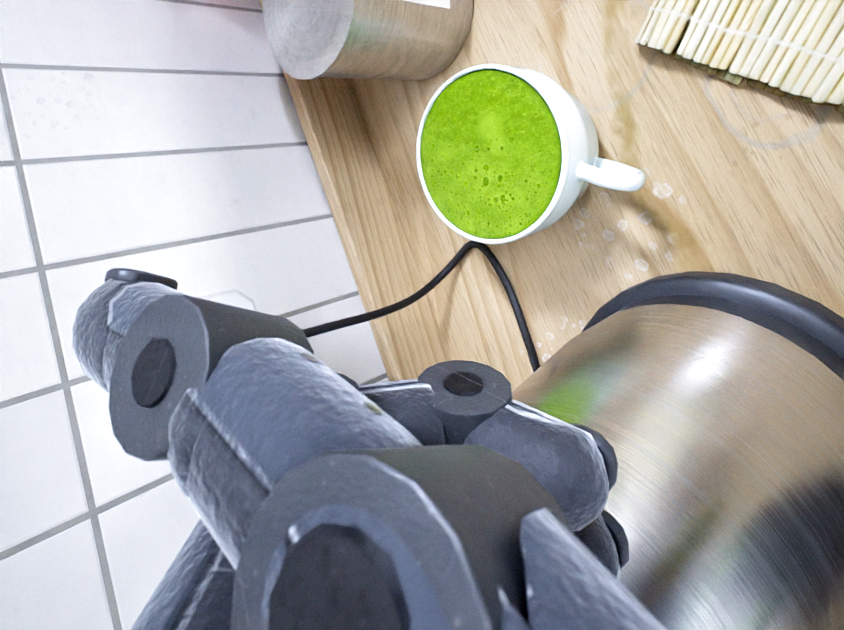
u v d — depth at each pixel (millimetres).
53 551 258
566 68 327
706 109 273
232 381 54
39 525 259
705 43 262
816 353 222
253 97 436
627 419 175
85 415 287
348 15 306
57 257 308
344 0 306
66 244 313
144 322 65
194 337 58
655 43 276
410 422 80
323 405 51
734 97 263
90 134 346
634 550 135
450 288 424
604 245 323
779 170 253
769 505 155
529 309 370
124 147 356
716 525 145
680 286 278
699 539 141
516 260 373
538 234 357
